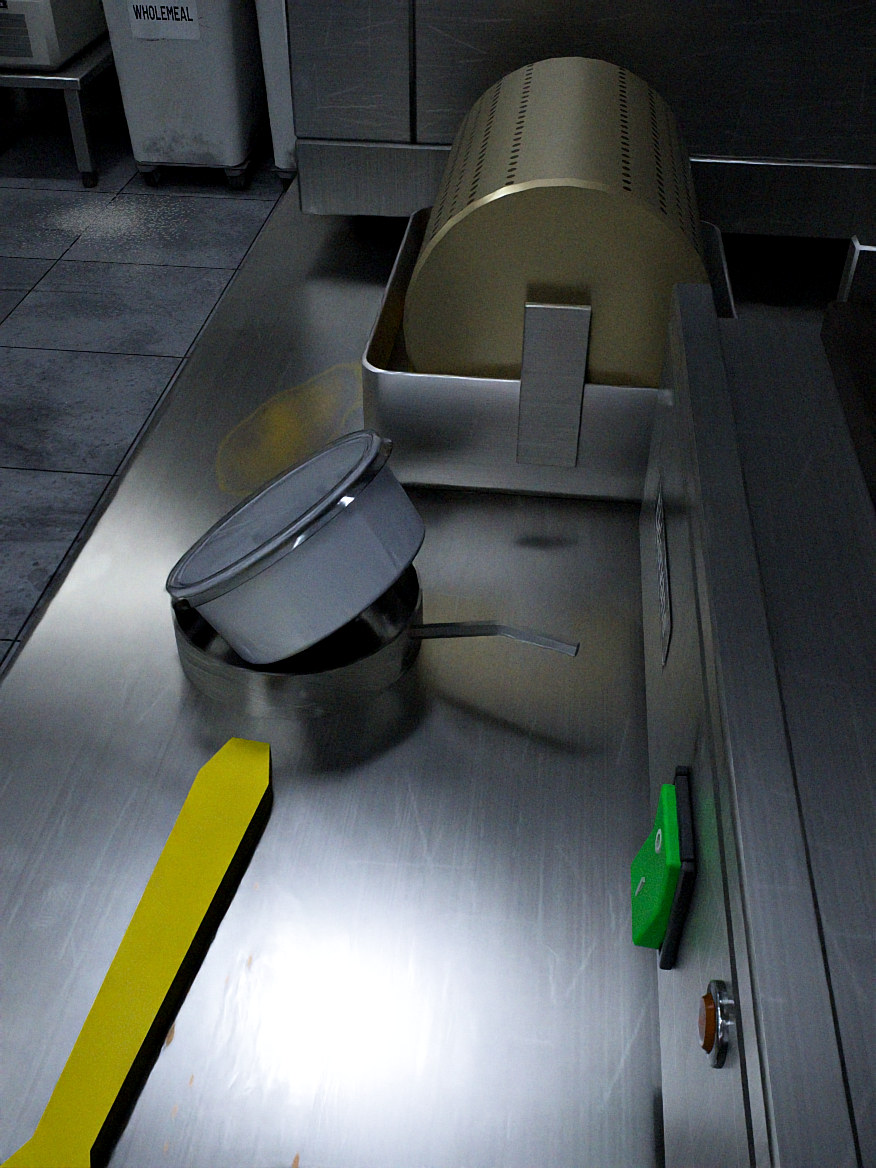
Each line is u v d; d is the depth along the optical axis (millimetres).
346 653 391
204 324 2544
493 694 376
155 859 324
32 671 384
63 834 331
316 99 603
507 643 396
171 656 390
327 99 603
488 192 395
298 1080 274
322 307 598
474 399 435
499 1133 265
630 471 448
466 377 430
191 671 375
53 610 408
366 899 314
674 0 554
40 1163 250
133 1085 271
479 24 571
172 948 292
